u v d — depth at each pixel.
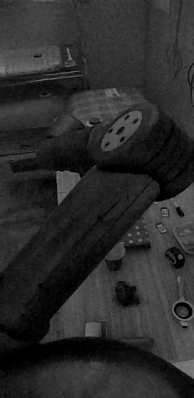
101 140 0.346
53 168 0.601
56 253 0.307
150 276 0.967
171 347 0.796
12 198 2.366
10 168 2.183
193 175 0.315
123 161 0.291
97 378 0.301
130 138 0.291
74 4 1.757
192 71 1.409
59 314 1.612
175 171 0.305
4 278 0.344
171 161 0.298
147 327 0.842
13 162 2.328
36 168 2.284
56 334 1.530
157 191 0.314
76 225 0.305
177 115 1.719
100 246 0.314
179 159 0.302
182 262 0.960
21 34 1.930
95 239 0.308
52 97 1.851
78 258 0.310
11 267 0.348
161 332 0.829
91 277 0.980
